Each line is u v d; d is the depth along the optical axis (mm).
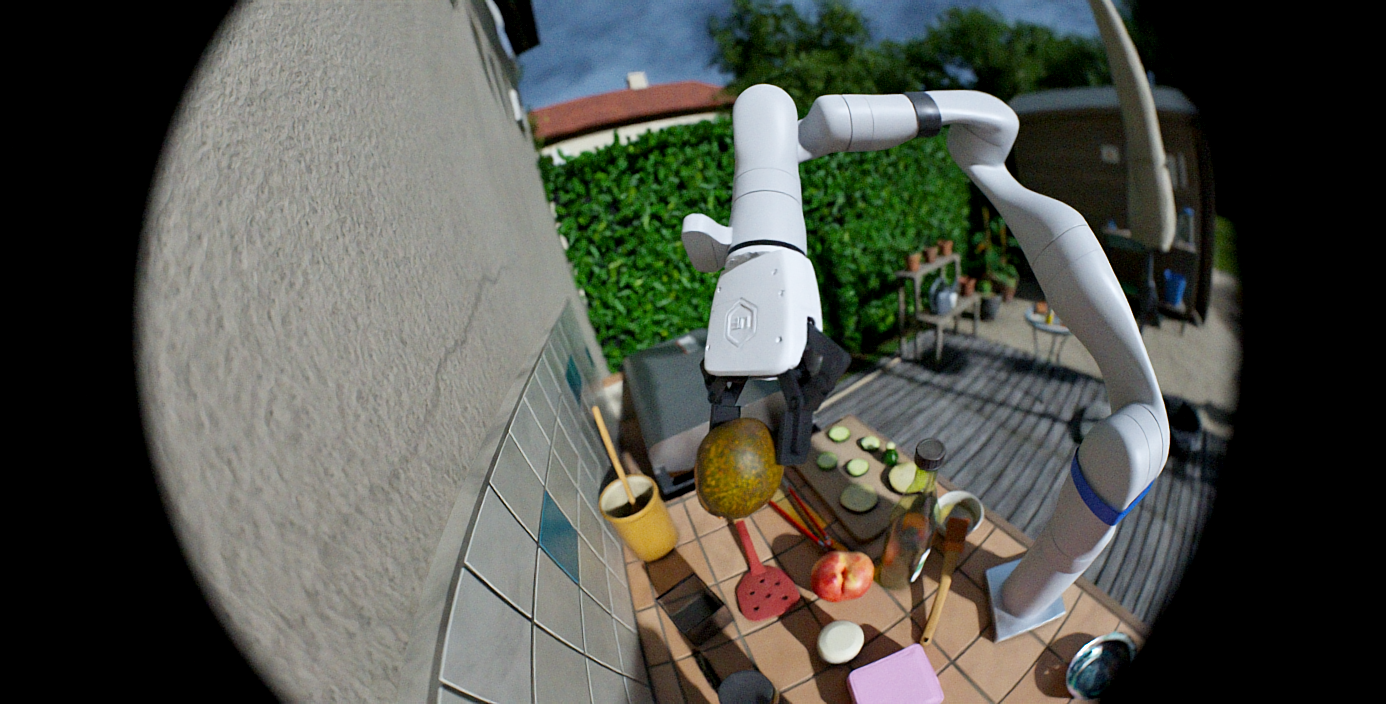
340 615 52
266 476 52
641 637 367
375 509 125
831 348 209
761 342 236
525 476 332
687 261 2054
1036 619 131
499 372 439
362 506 115
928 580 308
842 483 548
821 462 611
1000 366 1701
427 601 116
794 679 250
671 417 785
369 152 199
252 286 67
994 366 1735
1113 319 123
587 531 437
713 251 293
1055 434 988
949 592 270
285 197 93
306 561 53
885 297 2643
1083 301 153
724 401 290
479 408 339
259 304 73
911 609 280
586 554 385
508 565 208
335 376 133
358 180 183
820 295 2468
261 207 70
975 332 2106
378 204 218
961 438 1375
